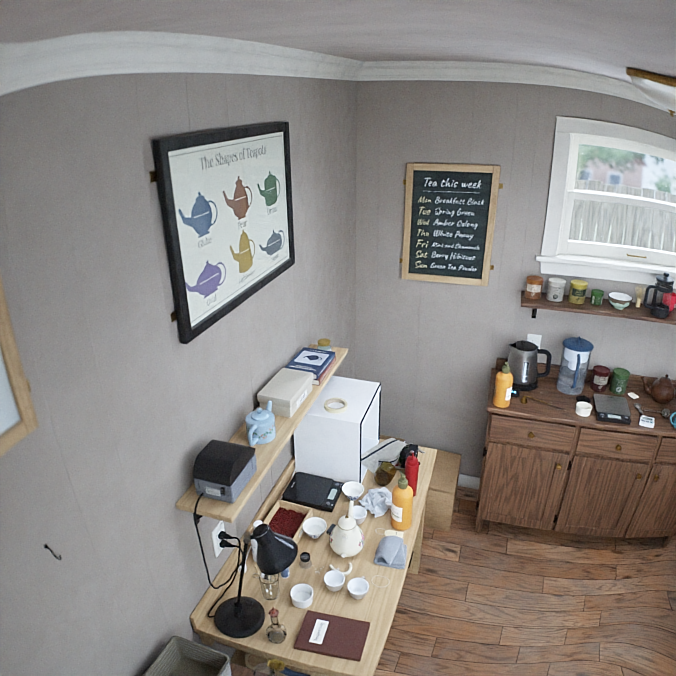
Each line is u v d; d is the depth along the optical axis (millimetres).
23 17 522
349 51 1890
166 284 1309
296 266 2119
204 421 1568
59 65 849
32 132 851
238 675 1405
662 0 498
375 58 2274
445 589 2616
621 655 1989
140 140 1149
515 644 2241
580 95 2276
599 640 2097
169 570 1466
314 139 2143
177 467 1456
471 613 2465
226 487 1435
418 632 2382
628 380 2701
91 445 1116
